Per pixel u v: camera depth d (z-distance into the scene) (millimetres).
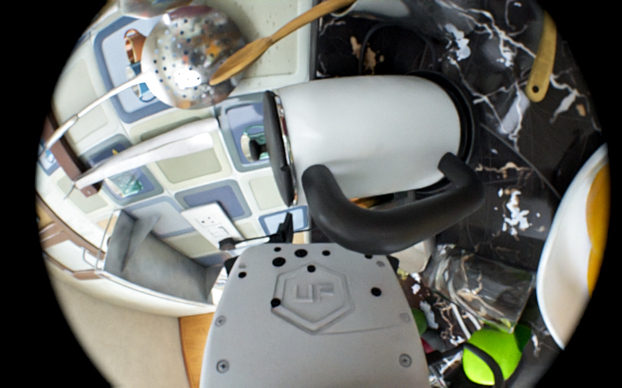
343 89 113
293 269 84
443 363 203
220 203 330
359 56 193
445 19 83
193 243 394
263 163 300
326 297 68
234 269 81
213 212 328
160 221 288
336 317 57
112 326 422
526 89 71
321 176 99
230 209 356
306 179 104
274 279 75
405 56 191
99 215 185
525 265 97
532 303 78
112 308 512
